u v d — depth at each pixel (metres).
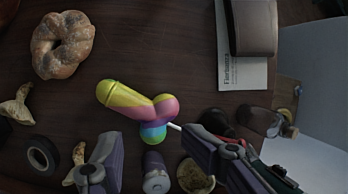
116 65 0.167
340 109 0.447
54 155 0.152
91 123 0.172
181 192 0.229
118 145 0.066
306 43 0.638
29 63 0.132
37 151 0.154
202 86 0.200
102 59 0.161
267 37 0.189
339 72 0.447
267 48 0.194
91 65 0.159
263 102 0.236
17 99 0.119
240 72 0.210
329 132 0.502
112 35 0.158
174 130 0.202
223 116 0.210
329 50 0.491
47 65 0.120
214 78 0.203
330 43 0.476
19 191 0.124
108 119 0.177
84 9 0.141
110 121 0.178
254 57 0.212
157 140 0.164
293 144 0.524
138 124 0.188
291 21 1.196
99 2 0.144
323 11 1.391
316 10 1.323
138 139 0.192
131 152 0.193
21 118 0.112
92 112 0.170
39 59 0.116
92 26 0.137
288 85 0.651
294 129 0.131
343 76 0.425
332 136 0.481
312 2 1.269
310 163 0.350
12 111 0.103
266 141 0.562
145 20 0.165
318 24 0.526
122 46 0.164
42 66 0.121
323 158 0.369
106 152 0.054
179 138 0.207
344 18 0.346
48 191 0.158
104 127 0.177
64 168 0.170
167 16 0.170
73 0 0.133
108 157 0.051
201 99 0.204
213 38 0.191
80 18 0.125
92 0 0.141
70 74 0.143
